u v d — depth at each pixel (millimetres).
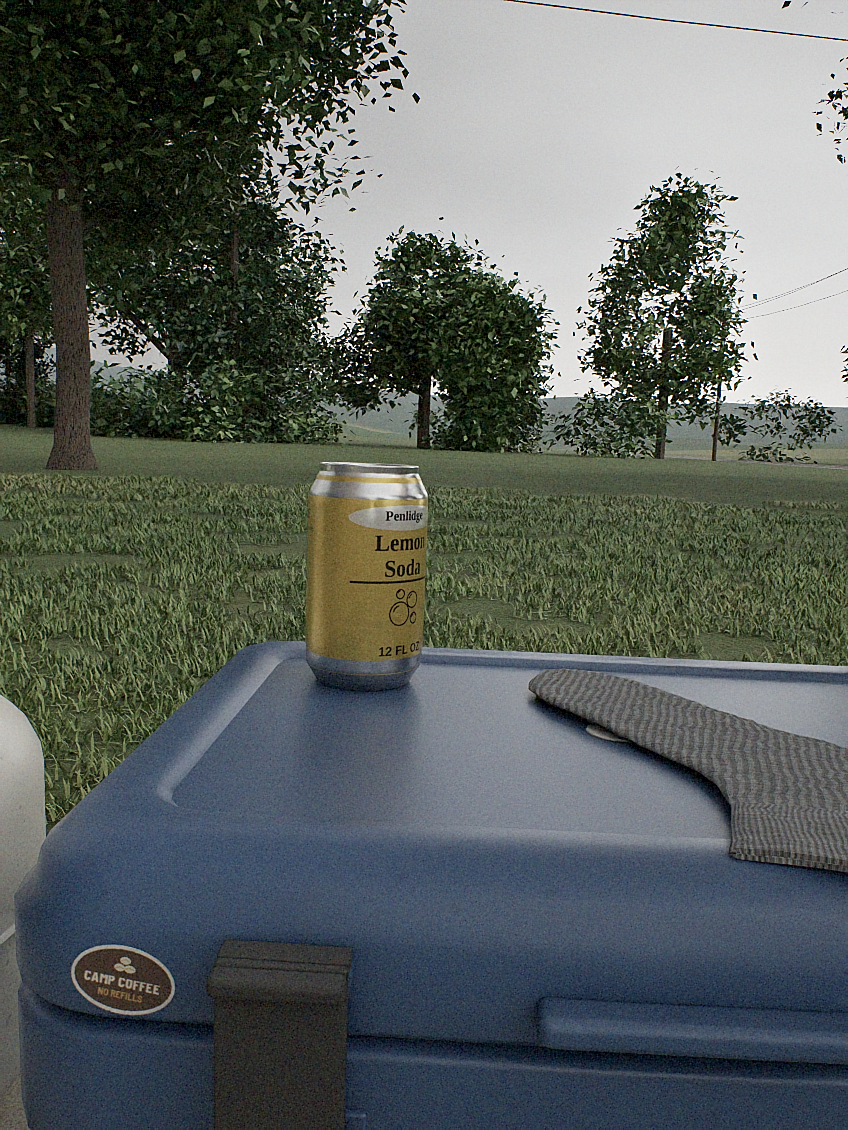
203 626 2200
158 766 355
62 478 8246
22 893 303
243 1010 263
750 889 283
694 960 275
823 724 456
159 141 11540
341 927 282
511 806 339
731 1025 263
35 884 303
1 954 545
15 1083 676
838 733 442
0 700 618
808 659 2186
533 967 275
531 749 404
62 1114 291
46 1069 292
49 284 11876
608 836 306
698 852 296
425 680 514
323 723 430
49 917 288
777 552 4385
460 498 7355
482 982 275
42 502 5519
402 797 344
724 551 4338
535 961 276
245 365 45421
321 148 11746
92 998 282
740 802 330
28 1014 297
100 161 10552
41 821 603
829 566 3932
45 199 10296
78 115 10122
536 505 7146
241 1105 267
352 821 311
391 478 472
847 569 3847
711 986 272
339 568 473
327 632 480
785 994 271
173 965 280
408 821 322
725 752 384
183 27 9433
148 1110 287
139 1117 287
